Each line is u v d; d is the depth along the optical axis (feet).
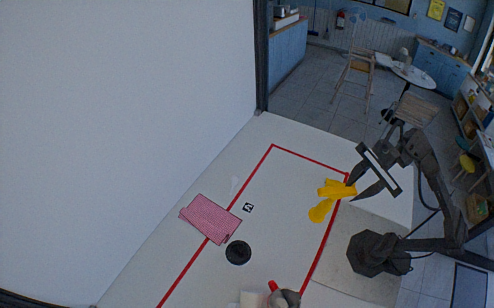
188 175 3.060
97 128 1.486
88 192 1.557
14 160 0.813
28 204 0.964
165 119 2.244
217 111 3.153
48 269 1.148
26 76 0.755
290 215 2.829
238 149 3.739
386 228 2.499
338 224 2.632
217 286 2.172
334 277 2.137
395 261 2.005
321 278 2.148
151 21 1.535
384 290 1.908
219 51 2.614
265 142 3.839
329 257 2.325
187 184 3.114
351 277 2.106
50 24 0.763
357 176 1.394
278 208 2.915
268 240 2.589
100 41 1.199
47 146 1.074
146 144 2.108
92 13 1.016
